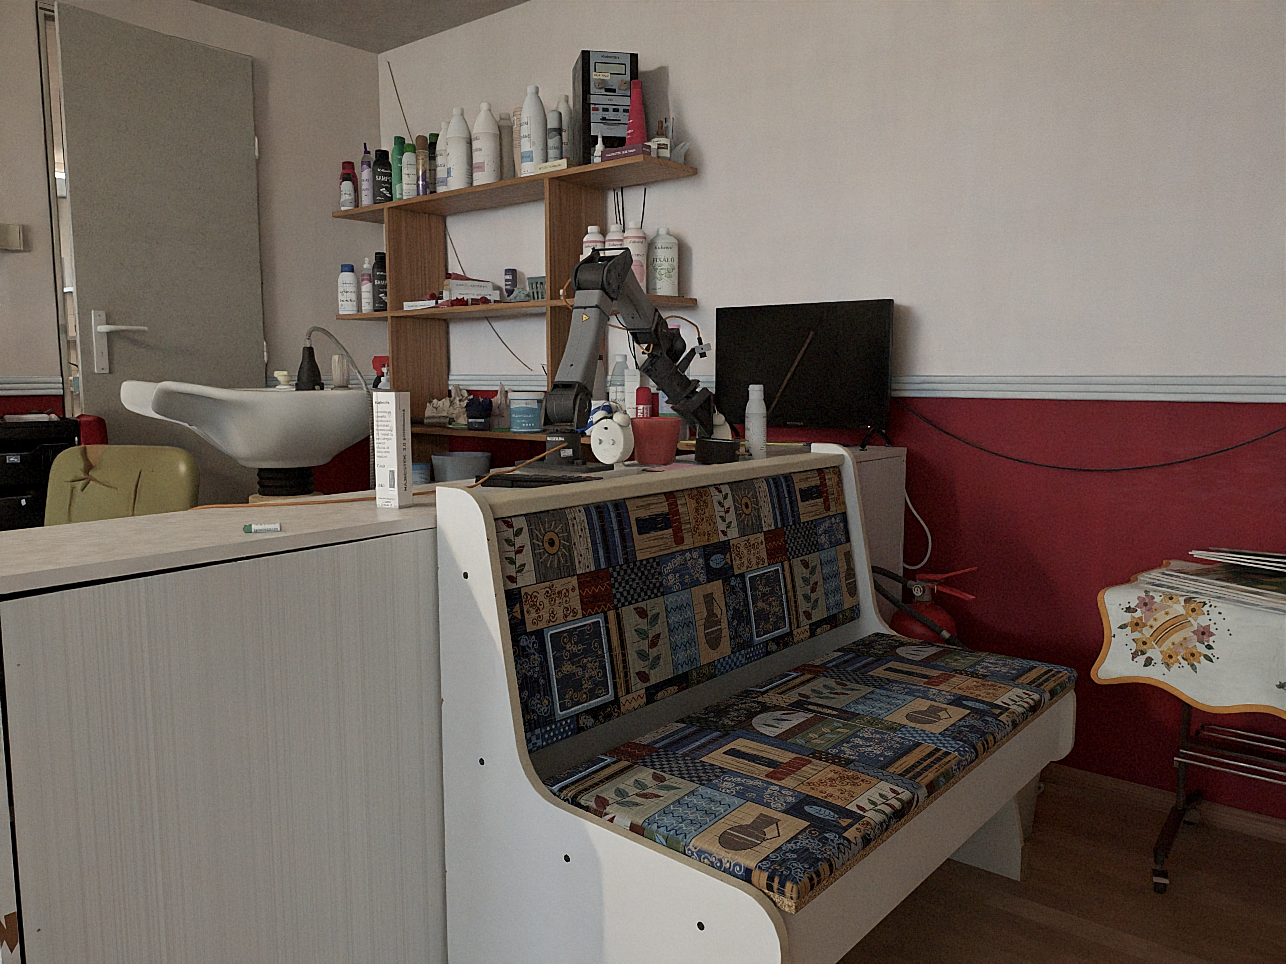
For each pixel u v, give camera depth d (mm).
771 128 2709
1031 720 1619
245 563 1149
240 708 1157
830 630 2126
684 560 1626
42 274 2957
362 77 3761
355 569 1265
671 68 2910
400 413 1398
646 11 2951
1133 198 2142
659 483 1592
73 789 1021
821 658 1846
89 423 2679
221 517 1332
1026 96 2268
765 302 2771
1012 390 2339
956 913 1791
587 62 2789
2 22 2832
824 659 1836
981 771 1527
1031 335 2308
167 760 1095
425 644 1360
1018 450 2351
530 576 1368
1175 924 1754
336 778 1265
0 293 2877
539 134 2978
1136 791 2235
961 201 2387
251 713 1168
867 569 2056
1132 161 2137
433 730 1382
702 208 2882
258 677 1172
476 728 1336
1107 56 2151
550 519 1412
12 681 970
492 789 1325
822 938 1158
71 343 7050
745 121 2761
